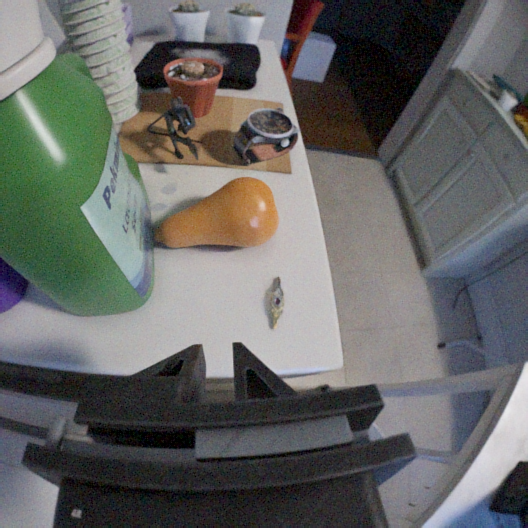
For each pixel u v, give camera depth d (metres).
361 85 2.324
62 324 0.226
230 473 0.052
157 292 0.254
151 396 0.069
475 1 0.609
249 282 0.272
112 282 0.183
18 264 0.133
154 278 0.259
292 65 1.442
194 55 0.409
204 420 0.064
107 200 0.136
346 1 2.704
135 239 0.192
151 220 0.278
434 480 0.939
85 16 0.191
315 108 1.961
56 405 0.194
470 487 0.207
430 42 1.995
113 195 0.144
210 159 0.330
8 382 0.311
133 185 0.198
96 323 0.232
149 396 0.069
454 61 0.959
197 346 0.118
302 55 1.946
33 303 0.228
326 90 2.135
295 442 0.060
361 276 1.360
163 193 0.303
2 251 0.119
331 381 1.118
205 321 0.249
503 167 0.831
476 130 0.942
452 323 1.322
